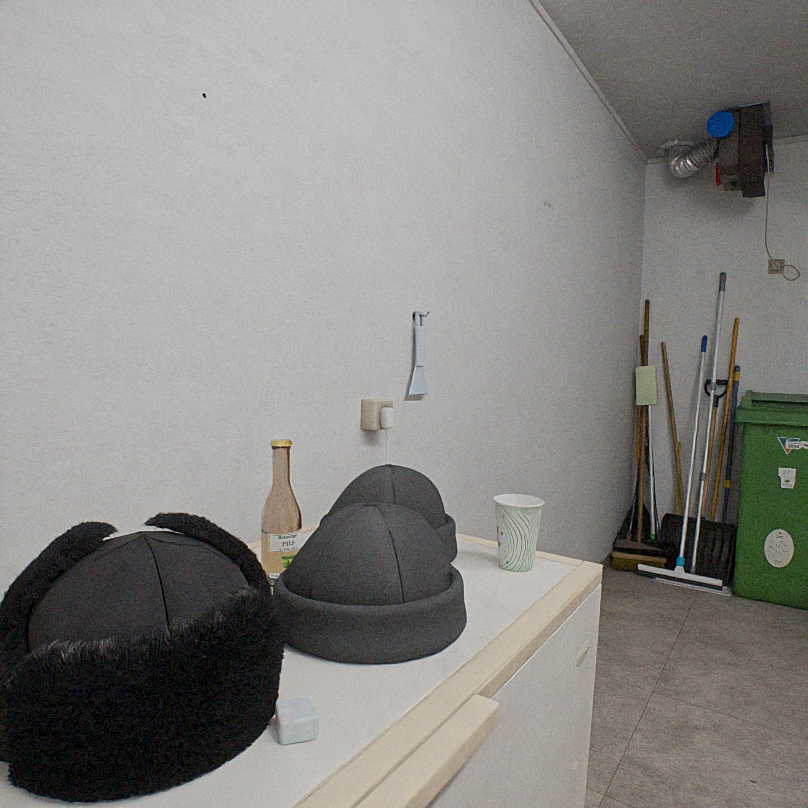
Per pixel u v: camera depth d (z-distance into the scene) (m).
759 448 2.742
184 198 0.907
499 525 0.871
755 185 2.759
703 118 2.856
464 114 1.616
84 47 0.758
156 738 0.385
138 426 0.869
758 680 2.054
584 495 2.809
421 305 1.496
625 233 3.148
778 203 3.069
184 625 0.414
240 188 0.996
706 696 1.952
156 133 0.858
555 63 2.163
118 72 0.800
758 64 2.308
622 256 3.121
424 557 0.619
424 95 1.445
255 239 1.032
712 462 3.338
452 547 0.889
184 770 0.401
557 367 2.370
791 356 3.073
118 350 0.835
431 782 0.426
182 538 0.513
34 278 0.732
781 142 3.031
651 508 3.292
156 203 0.867
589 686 0.894
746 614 2.640
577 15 2.051
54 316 0.757
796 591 2.696
